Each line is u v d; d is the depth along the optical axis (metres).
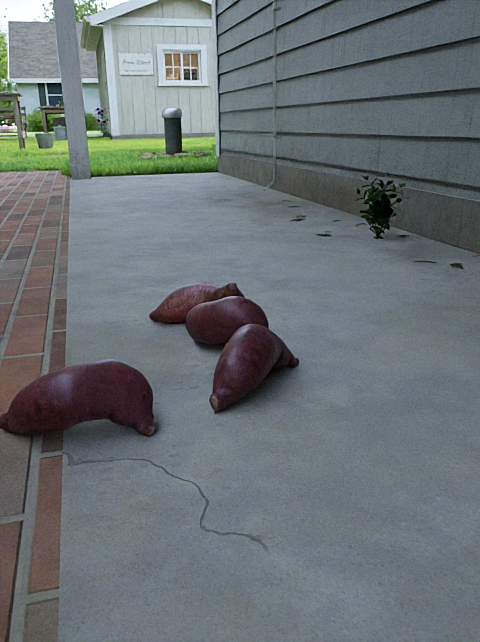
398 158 1.812
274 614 0.410
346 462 0.590
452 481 0.556
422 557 0.460
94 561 0.463
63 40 3.509
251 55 3.127
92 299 1.161
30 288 1.249
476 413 0.683
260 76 3.017
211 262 1.451
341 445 0.622
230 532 0.493
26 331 0.987
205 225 1.979
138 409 0.637
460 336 0.926
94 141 11.121
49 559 0.466
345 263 1.414
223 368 0.701
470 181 1.484
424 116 1.657
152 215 2.219
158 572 0.450
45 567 0.458
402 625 0.399
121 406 0.629
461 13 1.463
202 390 0.756
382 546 0.473
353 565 0.454
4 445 0.634
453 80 1.511
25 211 2.389
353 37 2.024
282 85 2.740
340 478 0.564
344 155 2.170
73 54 3.546
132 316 1.053
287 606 0.416
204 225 1.979
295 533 0.490
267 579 0.441
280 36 2.694
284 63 2.678
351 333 0.948
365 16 1.913
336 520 0.505
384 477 0.564
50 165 4.744
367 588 0.431
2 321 1.040
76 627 0.402
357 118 2.046
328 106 2.279
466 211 1.514
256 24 3.003
